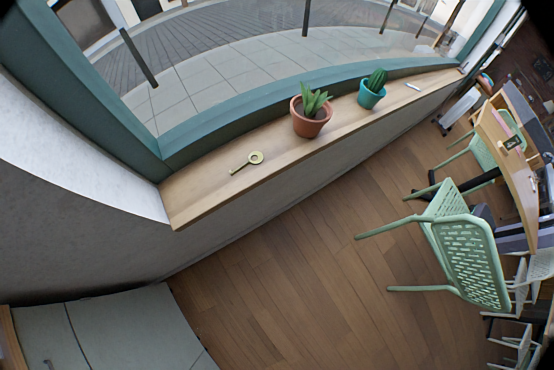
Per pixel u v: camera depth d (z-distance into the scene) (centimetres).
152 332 46.2
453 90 95.1
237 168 36.0
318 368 67.8
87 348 19.0
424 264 84.0
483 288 20.8
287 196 74.1
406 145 113.9
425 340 64.5
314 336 75.7
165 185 36.0
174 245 47.3
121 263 34.8
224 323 79.6
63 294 25.2
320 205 100.1
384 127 64.3
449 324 64.6
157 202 32.9
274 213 90.3
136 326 41.4
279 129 39.8
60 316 17.6
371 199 100.3
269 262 90.8
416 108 68.8
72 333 17.9
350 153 70.4
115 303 39.6
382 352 67.1
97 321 28.2
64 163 11.1
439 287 47.2
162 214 32.6
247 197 46.8
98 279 33.5
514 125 38.0
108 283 41.3
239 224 70.4
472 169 106.6
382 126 60.8
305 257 91.0
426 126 122.2
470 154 112.8
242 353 73.1
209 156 38.0
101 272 31.3
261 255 92.1
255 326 79.0
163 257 51.6
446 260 36.2
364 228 94.7
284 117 41.1
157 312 57.0
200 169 37.0
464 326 60.0
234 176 36.2
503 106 72.2
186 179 36.3
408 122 92.5
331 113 31.9
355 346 71.2
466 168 106.9
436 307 72.1
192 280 87.7
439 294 75.0
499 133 31.1
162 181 36.6
